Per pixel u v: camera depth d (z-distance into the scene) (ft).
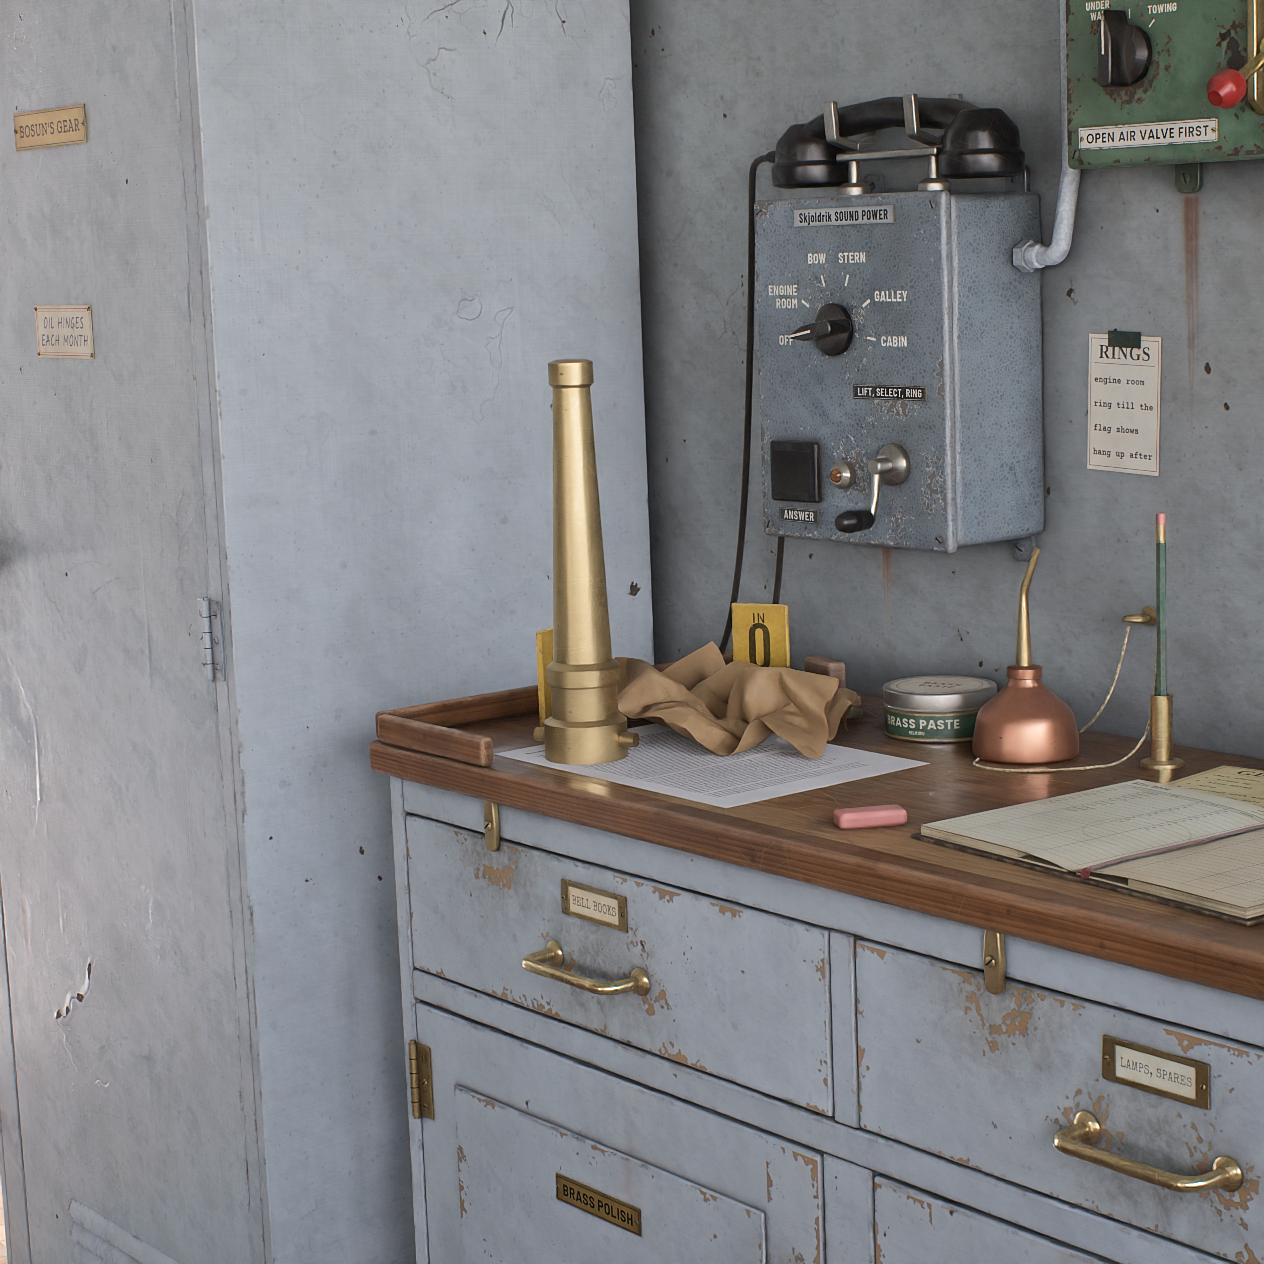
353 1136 7.741
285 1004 7.545
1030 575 6.540
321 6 7.293
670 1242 6.415
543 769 6.688
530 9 7.741
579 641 6.697
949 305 6.648
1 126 8.087
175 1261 8.125
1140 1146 5.134
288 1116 7.589
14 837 8.700
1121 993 5.123
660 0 7.992
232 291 7.205
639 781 6.484
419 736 6.962
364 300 7.478
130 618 7.806
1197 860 5.351
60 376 7.977
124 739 7.942
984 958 5.386
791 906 5.899
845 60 7.376
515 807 6.646
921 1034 5.605
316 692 7.507
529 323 7.853
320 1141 7.669
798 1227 6.026
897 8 7.185
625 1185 6.538
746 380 7.528
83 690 8.129
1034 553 6.520
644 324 8.258
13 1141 9.042
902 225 6.724
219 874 7.558
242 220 7.203
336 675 7.544
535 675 7.998
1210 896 5.059
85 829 8.247
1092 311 6.761
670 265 8.117
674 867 6.229
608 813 6.316
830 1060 5.865
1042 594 7.031
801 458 7.116
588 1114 6.651
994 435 6.813
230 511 7.270
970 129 6.631
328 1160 7.693
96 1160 8.505
